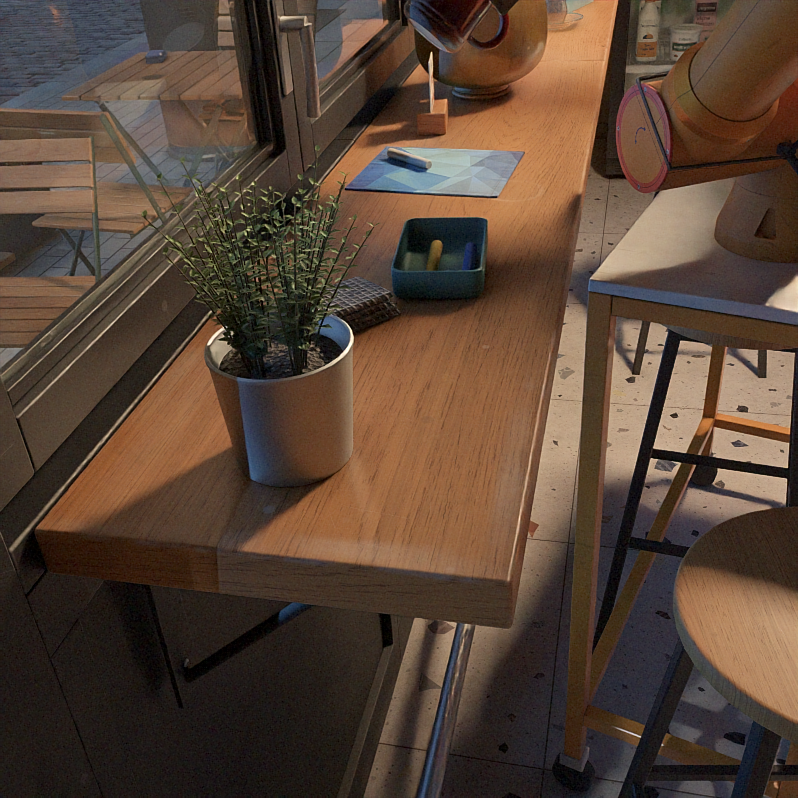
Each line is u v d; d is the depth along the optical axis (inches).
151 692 33.22
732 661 34.57
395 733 67.87
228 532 23.57
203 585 23.83
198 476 25.65
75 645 26.81
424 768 52.24
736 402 100.82
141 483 25.54
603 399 45.65
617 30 144.92
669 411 100.18
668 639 73.67
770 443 94.30
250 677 42.78
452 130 50.69
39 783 25.59
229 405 23.86
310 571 22.66
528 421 26.87
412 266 36.02
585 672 56.42
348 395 24.64
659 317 42.00
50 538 24.15
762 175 41.94
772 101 35.92
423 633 75.77
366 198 42.85
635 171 41.22
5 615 23.54
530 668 72.08
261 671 44.16
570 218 39.32
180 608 32.75
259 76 38.75
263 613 43.84
